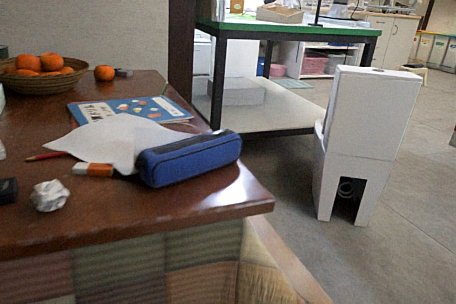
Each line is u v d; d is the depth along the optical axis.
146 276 0.495
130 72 1.144
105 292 0.478
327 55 4.431
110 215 0.454
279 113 2.236
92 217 0.447
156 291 0.511
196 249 0.510
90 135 0.672
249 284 0.542
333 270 1.291
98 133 0.681
